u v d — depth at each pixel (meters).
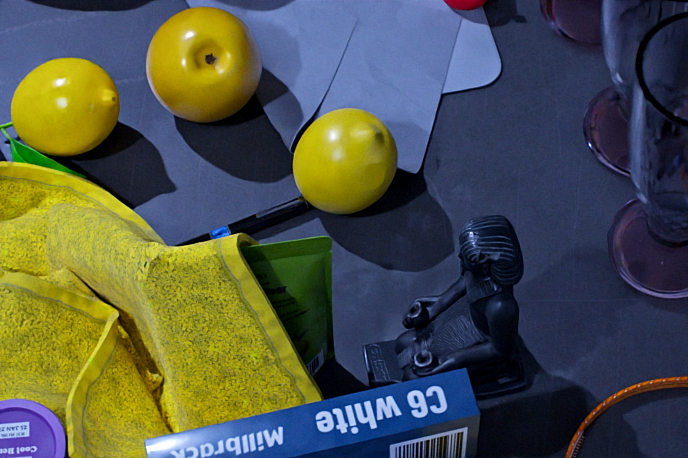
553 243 1.032
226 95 1.036
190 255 0.864
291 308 0.912
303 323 0.927
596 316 1.004
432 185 1.057
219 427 0.838
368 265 1.027
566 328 1.000
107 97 1.025
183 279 0.872
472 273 0.887
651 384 0.969
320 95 1.092
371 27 1.123
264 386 0.915
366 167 0.993
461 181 1.058
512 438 0.962
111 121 1.040
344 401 0.844
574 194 1.051
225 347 0.898
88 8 1.142
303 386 0.912
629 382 0.979
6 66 1.117
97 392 0.932
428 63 1.106
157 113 1.092
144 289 0.881
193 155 1.074
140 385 0.953
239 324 0.889
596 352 0.991
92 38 1.128
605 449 0.957
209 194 1.057
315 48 1.114
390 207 1.049
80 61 1.037
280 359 0.901
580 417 0.968
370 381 0.975
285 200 1.054
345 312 1.010
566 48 1.113
